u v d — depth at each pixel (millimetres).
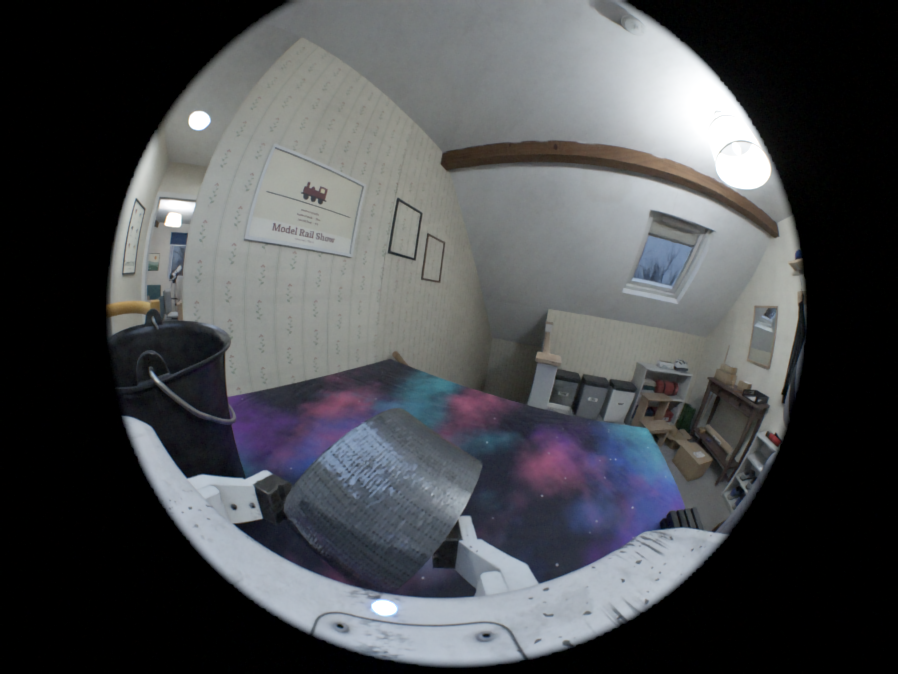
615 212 1235
